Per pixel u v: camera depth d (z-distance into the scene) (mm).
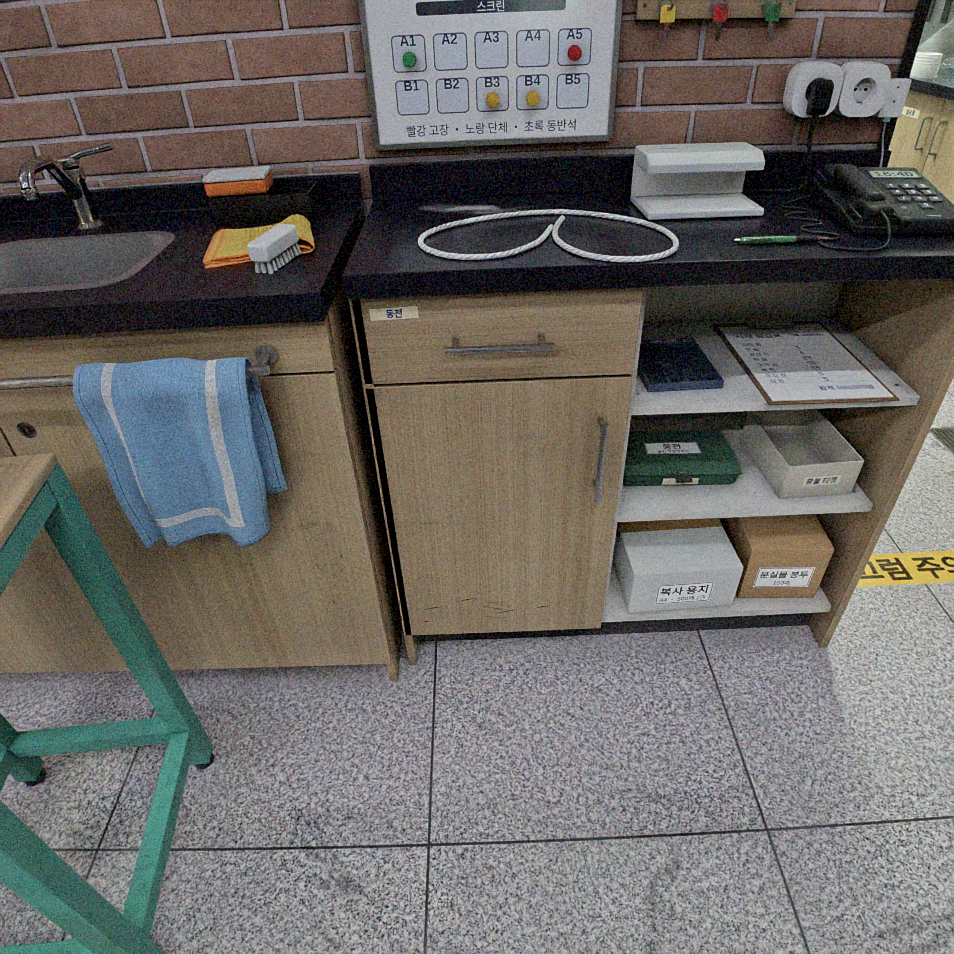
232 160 1145
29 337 878
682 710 1332
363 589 1203
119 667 1340
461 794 1210
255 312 844
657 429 1443
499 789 1215
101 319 844
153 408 869
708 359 1160
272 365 914
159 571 1165
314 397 948
